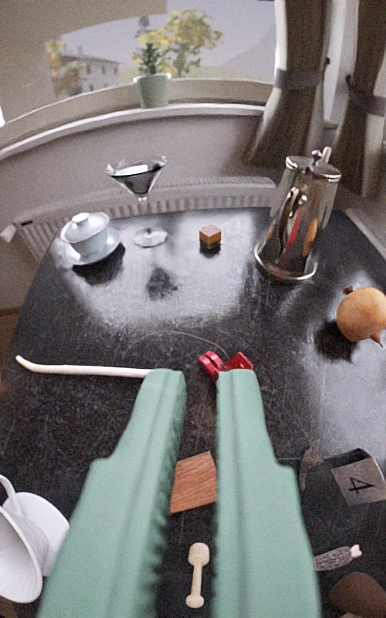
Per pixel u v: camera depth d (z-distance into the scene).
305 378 0.265
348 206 0.728
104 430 0.227
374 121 0.394
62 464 0.193
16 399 0.237
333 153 0.600
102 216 0.390
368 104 0.358
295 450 0.210
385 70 0.249
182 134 0.610
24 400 0.238
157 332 0.311
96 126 0.506
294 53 0.336
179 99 0.596
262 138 0.561
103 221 0.378
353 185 0.569
